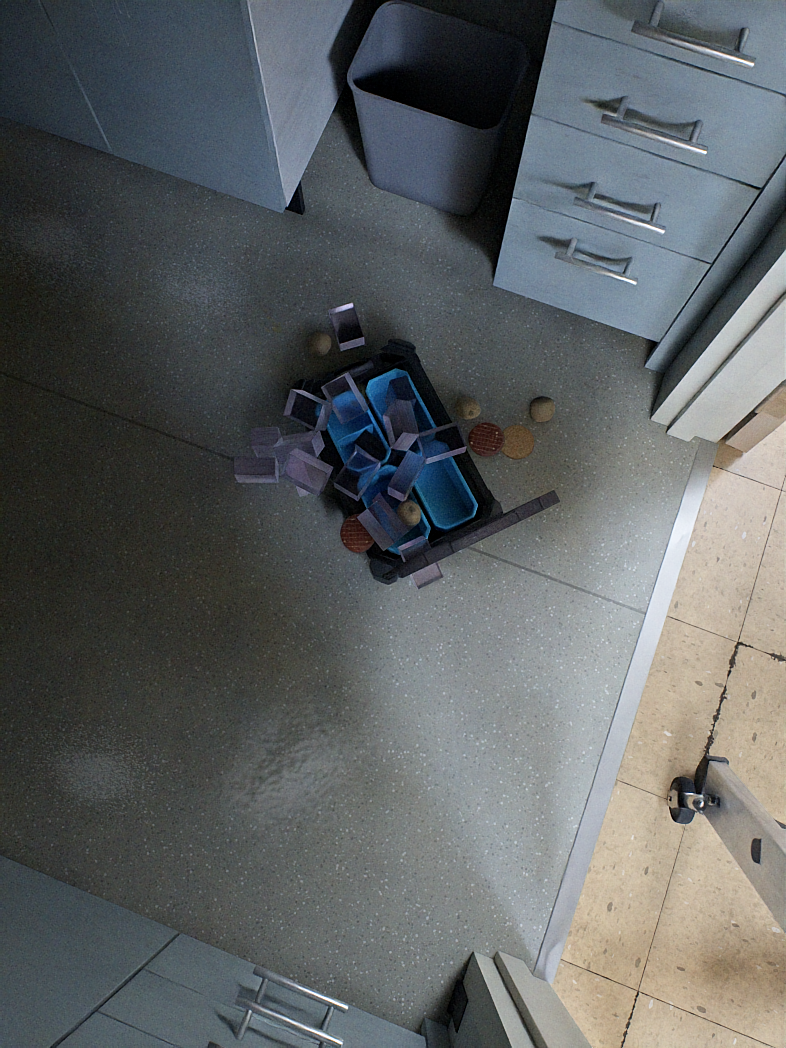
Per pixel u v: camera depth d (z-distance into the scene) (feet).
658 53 3.416
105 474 5.511
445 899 4.903
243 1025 3.471
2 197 5.998
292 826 4.997
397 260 5.884
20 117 5.677
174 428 5.587
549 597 5.323
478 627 5.278
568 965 4.821
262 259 5.884
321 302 5.807
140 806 5.023
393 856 4.958
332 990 4.788
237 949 4.838
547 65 3.674
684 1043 4.727
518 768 5.077
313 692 5.182
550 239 4.790
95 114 5.313
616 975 4.809
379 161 5.675
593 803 5.024
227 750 5.100
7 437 5.571
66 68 4.979
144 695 5.176
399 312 5.789
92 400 5.634
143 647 5.246
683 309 4.939
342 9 5.279
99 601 5.313
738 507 5.464
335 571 5.361
